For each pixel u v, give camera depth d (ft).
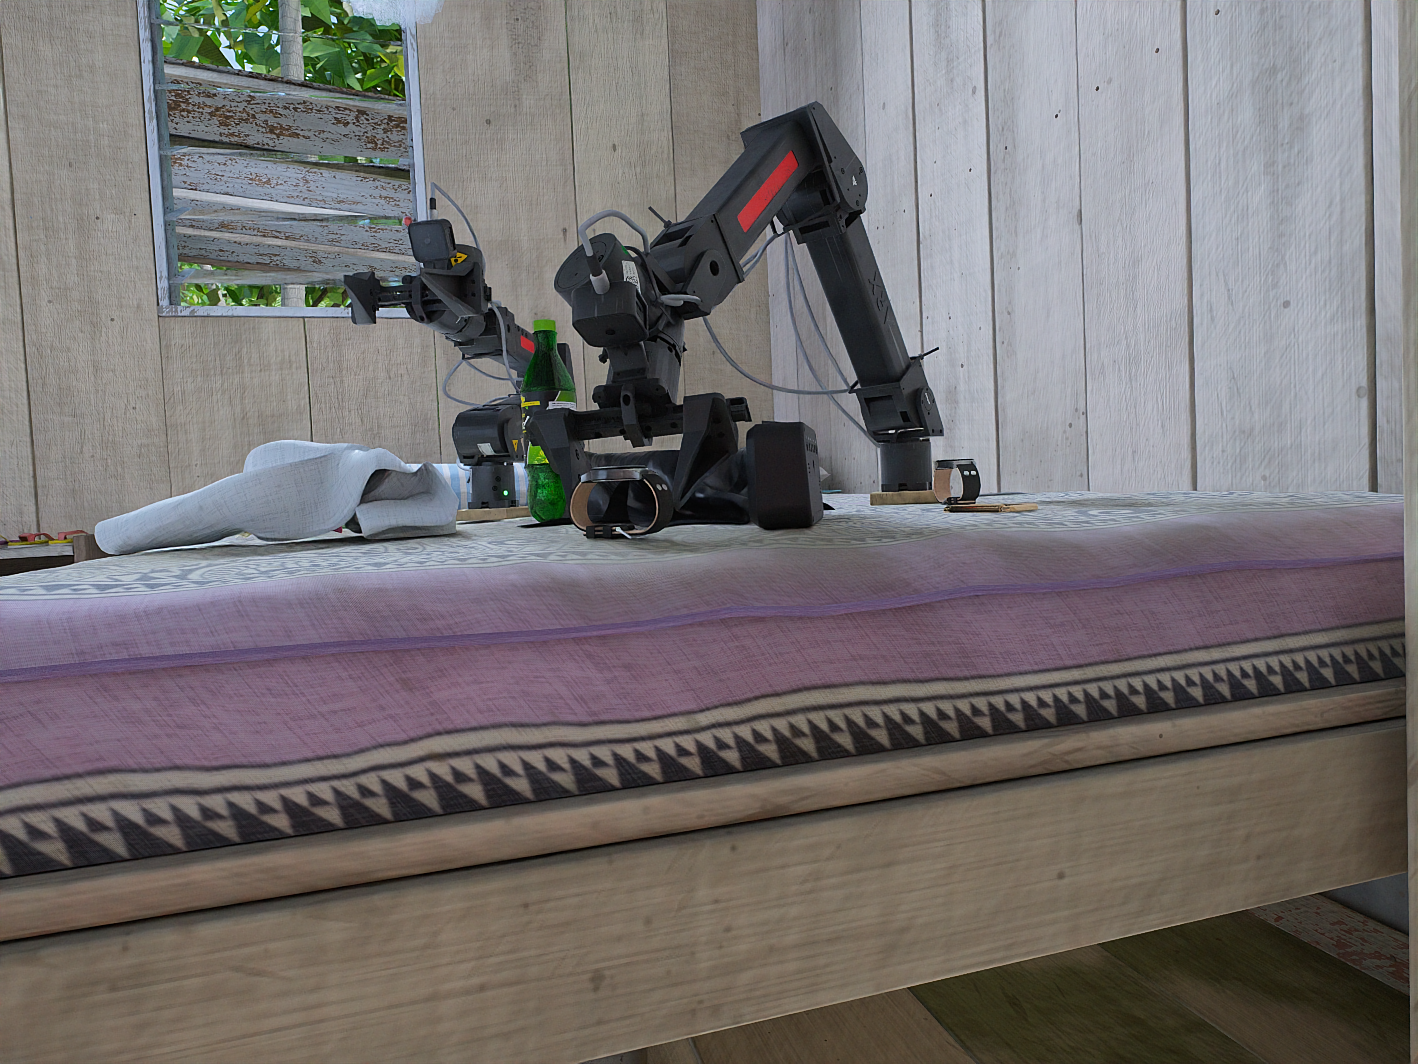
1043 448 4.640
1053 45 4.391
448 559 1.597
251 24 44.043
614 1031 1.360
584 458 2.192
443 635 1.352
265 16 38.738
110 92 6.880
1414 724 1.667
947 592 1.596
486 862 1.334
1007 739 1.618
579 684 1.403
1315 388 3.149
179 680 1.251
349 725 1.305
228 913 1.223
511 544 2.037
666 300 2.216
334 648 1.302
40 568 6.786
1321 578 1.853
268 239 19.612
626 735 1.430
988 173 4.974
